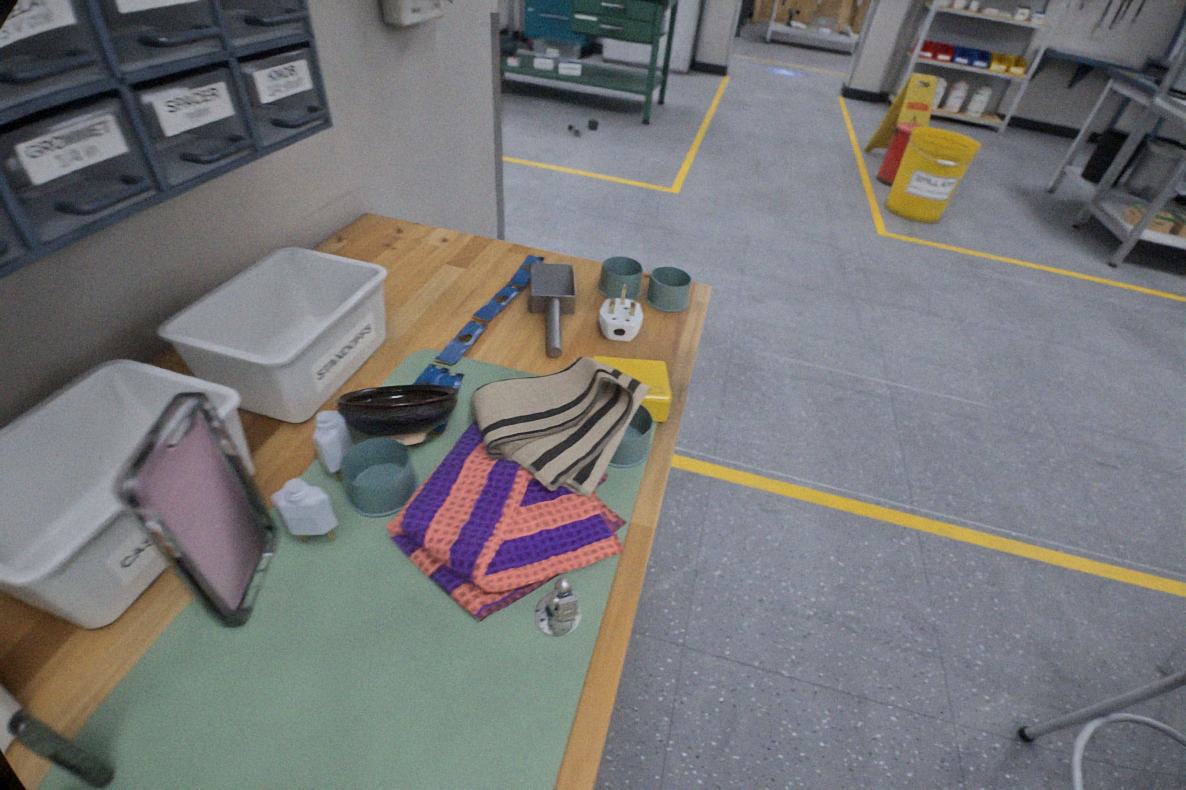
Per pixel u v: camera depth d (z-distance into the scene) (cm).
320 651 33.3
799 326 232.7
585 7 389.7
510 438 42.8
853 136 468.2
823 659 126.8
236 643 33.1
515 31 633.8
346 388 50.9
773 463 172.1
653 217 300.3
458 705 31.8
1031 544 157.4
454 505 39.3
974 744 115.4
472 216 112.0
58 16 25.0
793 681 122.4
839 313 244.0
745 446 176.5
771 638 129.5
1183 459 192.5
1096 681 128.0
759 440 179.2
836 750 112.5
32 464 35.3
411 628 34.9
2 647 31.2
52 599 29.2
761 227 304.8
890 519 159.6
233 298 48.5
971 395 208.5
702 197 328.8
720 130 439.1
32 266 40.1
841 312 244.8
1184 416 212.3
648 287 66.7
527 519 40.1
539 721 31.6
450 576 36.7
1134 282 303.8
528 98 455.5
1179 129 529.1
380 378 52.4
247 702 30.8
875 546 152.1
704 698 118.0
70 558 28.9
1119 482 180.4
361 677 32.4
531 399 47.0
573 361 52.1
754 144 420.1
